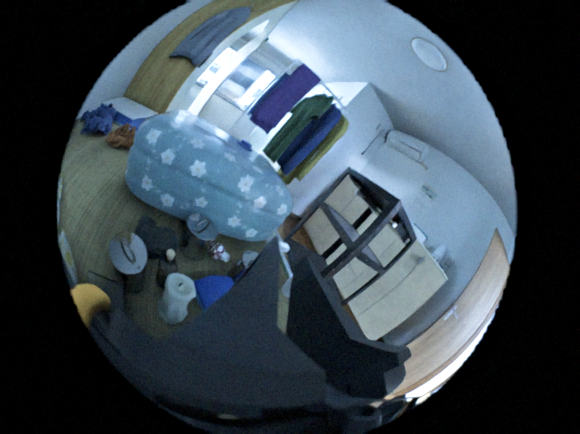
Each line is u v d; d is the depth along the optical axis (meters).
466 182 1.042
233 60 1.392
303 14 0.731
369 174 2.513
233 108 3.304
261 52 2.485
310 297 0.072
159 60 0.409
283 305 0.421
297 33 1.311
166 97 0.682
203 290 0.267
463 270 0.833
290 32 1.340
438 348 0.453
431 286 0.944
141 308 0.147
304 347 0.055
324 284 0.075
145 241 0.228
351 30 0.739
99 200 0.165
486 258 0.404
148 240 0.236
